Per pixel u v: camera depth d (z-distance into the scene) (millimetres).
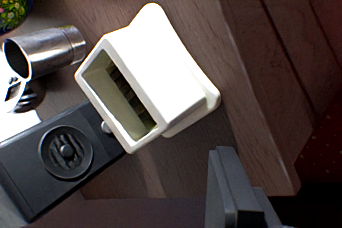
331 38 544
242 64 298
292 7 445
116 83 347
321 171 908
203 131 358
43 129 361
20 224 342
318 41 496
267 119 312
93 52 299
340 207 801
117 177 500
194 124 362
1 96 538
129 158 461
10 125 539
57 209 568
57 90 495
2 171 325
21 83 463
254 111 310
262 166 332
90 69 324
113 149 413
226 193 71
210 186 92
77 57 408
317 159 900
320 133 864
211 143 359
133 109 346
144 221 697
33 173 340
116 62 286
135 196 492
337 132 838
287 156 327
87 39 407
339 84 531
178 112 292
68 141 375
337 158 866
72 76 458
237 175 77
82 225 595
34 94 463
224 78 314
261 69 349
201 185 397
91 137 396
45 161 351
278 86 371
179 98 301
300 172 947
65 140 373
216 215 77
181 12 312
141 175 461
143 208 701
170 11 319
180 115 293
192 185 406
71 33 400
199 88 323
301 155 922
